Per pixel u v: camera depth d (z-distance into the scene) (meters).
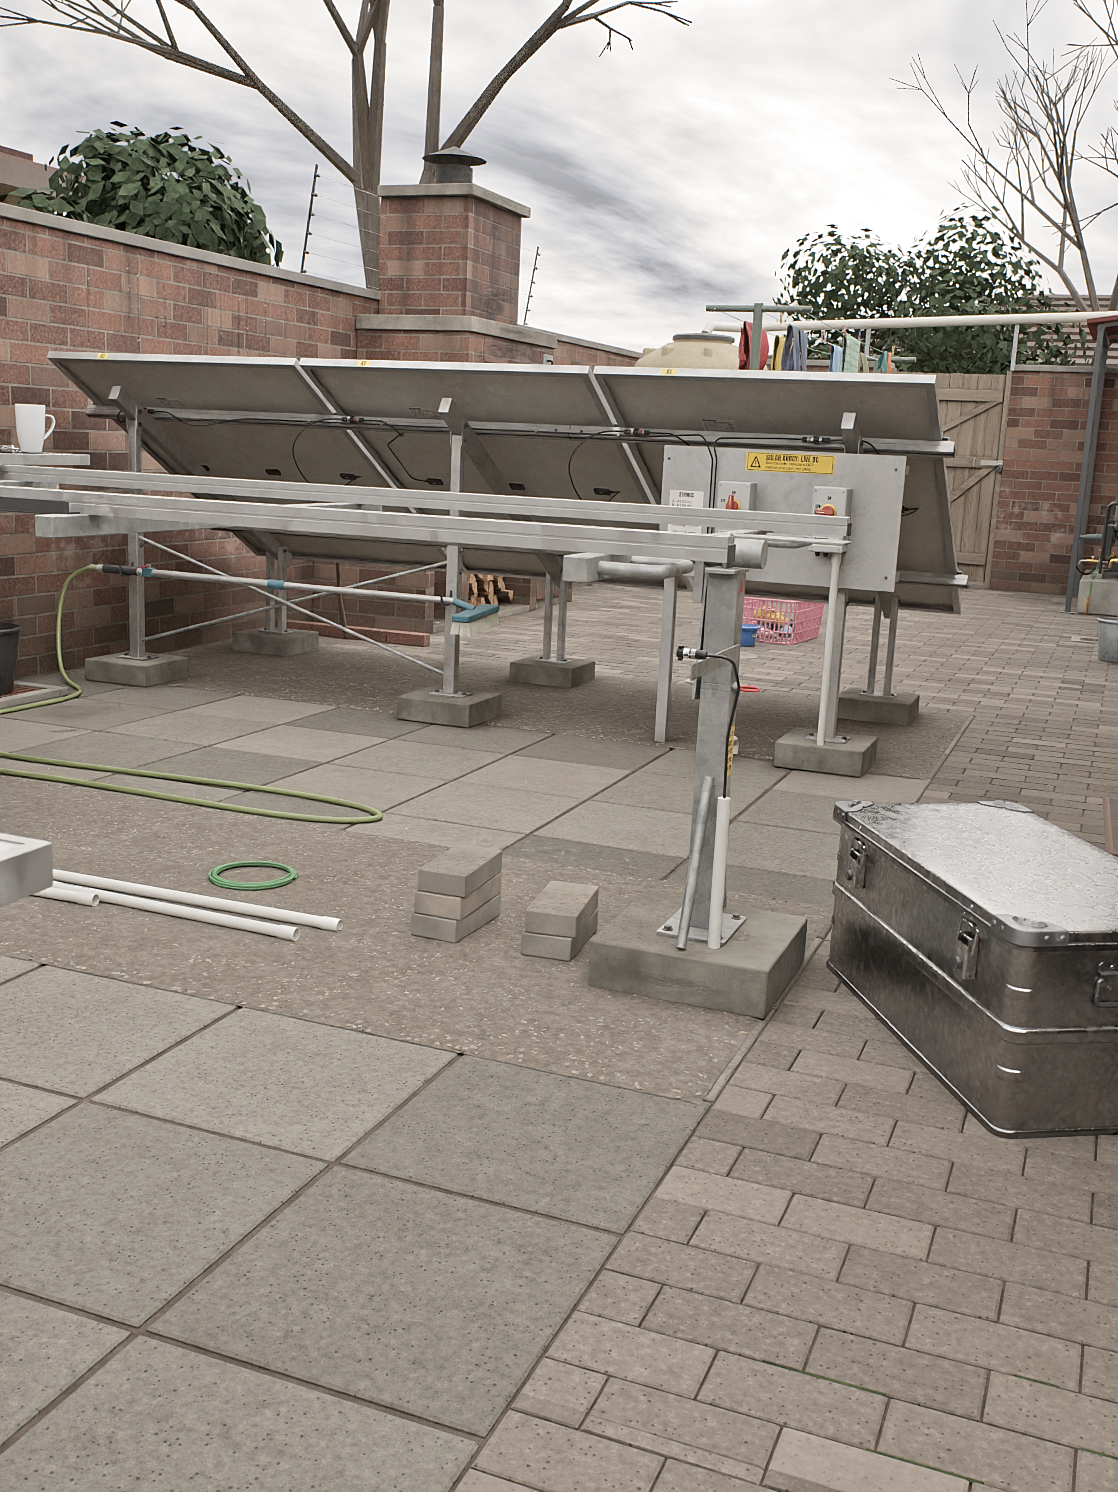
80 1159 2.098
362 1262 1.871
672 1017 2.711
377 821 4.003
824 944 3.171
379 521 2.465
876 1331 1.775
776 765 4.928
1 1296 1.763
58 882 3.257
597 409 5.153
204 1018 2.618
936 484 5.108
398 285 8.207
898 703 5.792
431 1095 2.354
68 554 6.116
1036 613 10.439
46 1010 2.622
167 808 4.014
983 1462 1.552
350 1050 2.513
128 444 5.837
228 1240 1.907
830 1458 1.547
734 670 2.527
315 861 3.588
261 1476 1.480
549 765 4.798
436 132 12.271
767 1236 1.979
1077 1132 2.316
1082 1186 2.157
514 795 4.370
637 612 9.325
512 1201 2.038
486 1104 2.332
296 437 5.592
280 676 6.253
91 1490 1.450
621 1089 2.409
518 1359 1.688
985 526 12.207
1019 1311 1.831
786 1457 1.545
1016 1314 1.824
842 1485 1.507
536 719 5.554
